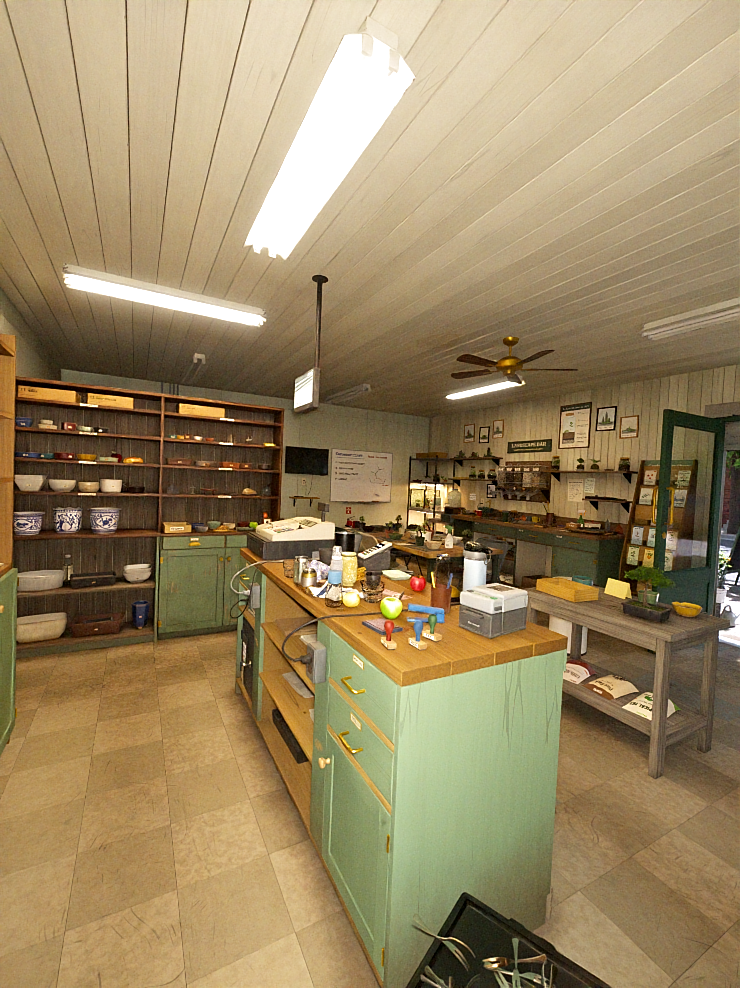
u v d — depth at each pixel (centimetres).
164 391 604.1
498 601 131.9
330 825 142.5
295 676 220.3
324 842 145.6
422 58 124.7
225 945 127.6
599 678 263.9
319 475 721.6
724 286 253.2
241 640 273.8
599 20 112.5
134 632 344.6
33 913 134.3
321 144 152.6
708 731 232.9
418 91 135.3
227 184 182.9
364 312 316.9
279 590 228.5
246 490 395.5
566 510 558.3
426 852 113.1
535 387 532.9
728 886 154.1
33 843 159.1
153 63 129.9
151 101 143.3
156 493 361.8
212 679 291.1
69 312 343.7
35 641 318.0
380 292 281.8
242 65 129.3
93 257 251.7
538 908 136.1
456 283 264.4
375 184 178.8
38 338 419.6
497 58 123.7
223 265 254.5
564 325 325.1
